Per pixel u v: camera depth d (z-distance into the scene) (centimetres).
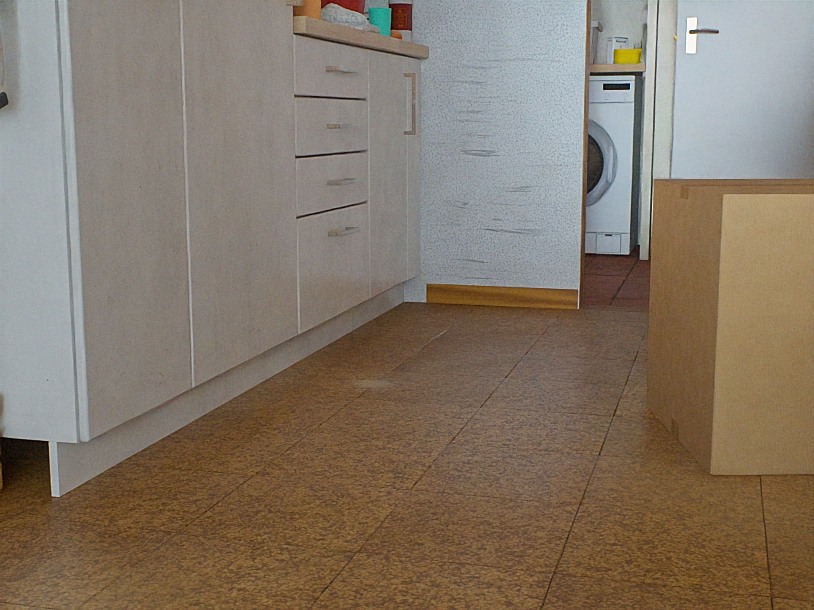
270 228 265.2
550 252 386.5
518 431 235.7
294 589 156.6
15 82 184.4
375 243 346.4
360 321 355.1
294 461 215.2
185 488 199.4
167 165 214.7
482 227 391.7
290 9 271.2
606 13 571.2
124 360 202.3
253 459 216.5
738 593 155.3
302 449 223.0
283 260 273.9
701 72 482.2
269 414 249.4
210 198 233.4
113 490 198.4
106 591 156.0
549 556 168.4
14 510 188.6
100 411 195.1
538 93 379.1
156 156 210.4
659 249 243.2
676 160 491.1
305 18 273.1
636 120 537.2
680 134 488.9
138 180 204.3
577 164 379.3
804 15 466.3
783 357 203.0
